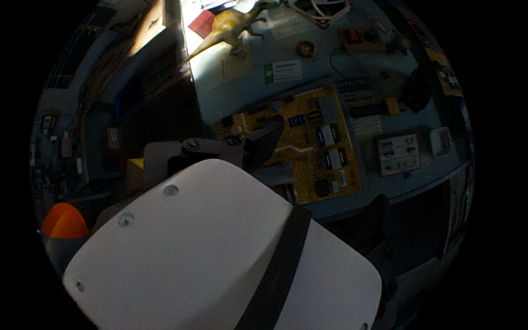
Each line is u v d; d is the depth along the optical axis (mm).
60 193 1377
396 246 943
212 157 98
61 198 1271
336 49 330
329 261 53
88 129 910
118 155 1409
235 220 55
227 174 71
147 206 51
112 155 1455
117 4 363
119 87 992
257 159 119
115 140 1367
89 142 910
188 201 56
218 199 60
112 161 1460
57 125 868
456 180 289
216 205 58
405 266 902
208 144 101
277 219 61
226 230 52
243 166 111
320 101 348
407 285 873
